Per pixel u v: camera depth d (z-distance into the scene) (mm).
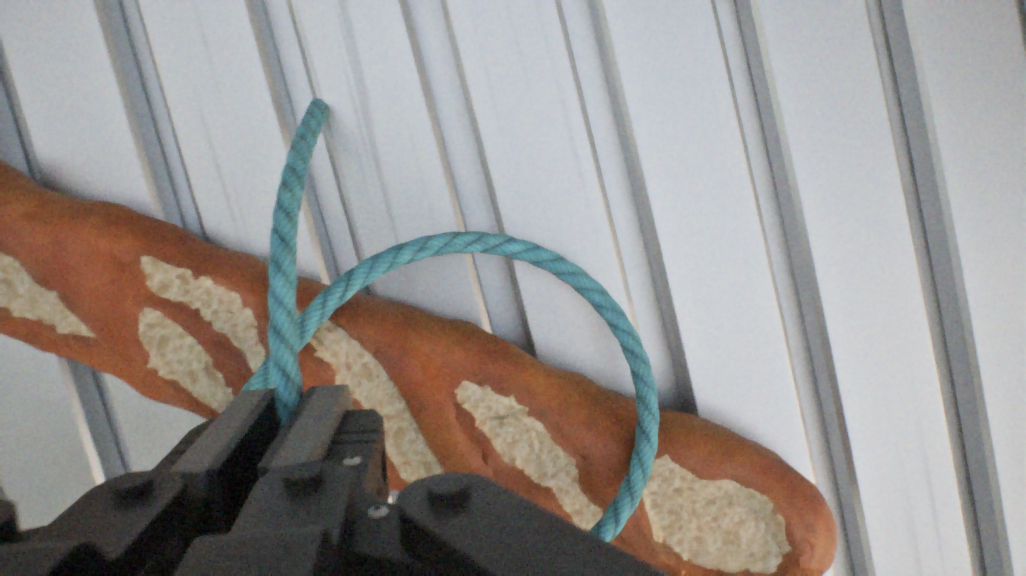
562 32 176
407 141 180
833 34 176
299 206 142
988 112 177
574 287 170
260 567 64
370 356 160
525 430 163
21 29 177
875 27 187
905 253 181
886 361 185
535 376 164
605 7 176
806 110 178
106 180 181
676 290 183
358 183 181
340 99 179
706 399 186
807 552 165
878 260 182
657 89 178
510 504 83
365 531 89
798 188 180
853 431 187
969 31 175
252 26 177
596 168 180
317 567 66
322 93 179
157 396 167
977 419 188
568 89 178
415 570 82
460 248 165
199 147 180
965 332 185
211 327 160
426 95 179
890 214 180
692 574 168
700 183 180
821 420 199
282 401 126
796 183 180
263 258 183
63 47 178
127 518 84
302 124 163
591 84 189
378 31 177
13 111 192
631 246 194
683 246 182
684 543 169
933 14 175
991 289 182
